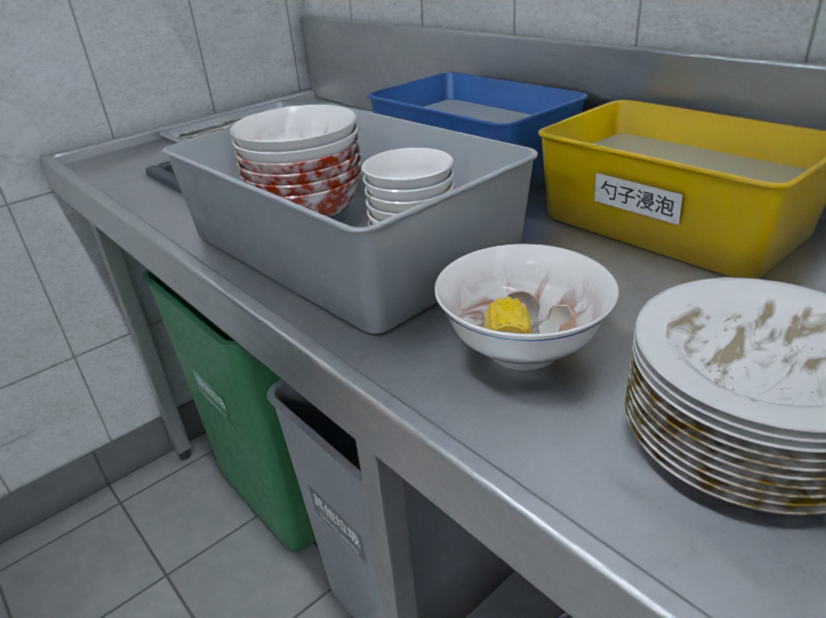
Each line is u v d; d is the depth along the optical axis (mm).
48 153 1341
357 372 618
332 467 1002
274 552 1493
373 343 696
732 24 876
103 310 1543
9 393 1465
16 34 1231
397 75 1412
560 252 687
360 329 718
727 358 493
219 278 804
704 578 431
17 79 1258
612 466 522
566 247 859
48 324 1468
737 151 887
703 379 462
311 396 687
